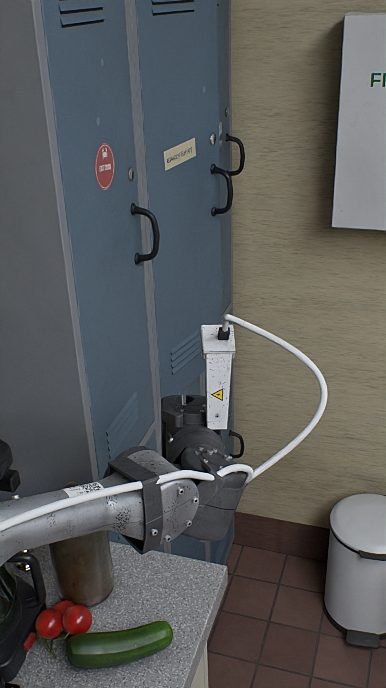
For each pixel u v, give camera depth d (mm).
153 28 1143
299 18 1581
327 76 1620
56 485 1186
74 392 1075
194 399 845
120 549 1153
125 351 1222
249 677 1946
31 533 525
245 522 2351
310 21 1576
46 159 903
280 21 1596
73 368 1053
